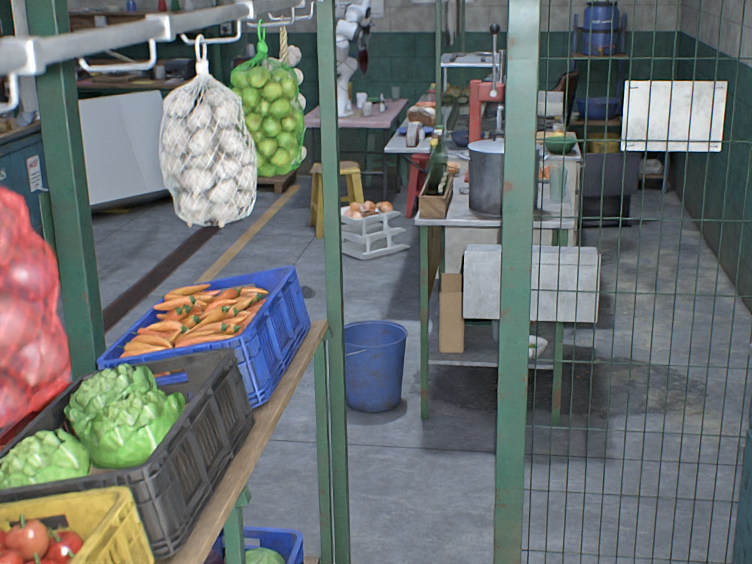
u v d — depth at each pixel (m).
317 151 8.391
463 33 6.380
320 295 5.468
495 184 3.675
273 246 6.402
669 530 3.207
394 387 4.057
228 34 8.152
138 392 1.816
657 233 6.568
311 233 6.688
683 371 4.414
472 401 4.150
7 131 5.920
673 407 4.068
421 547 3.135
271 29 8.115
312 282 5.687
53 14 2.484
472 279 2.638
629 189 6.576
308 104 8.272
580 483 3.498
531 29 2.333
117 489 1.487
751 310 5.088
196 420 1.773
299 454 3.730
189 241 6.546
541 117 5.745
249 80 2.095
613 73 7.848
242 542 1.859
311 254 6.219
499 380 2.633
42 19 2.492
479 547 3.131
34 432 1.850
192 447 1.729
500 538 2.786
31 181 6.150
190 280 5.754
